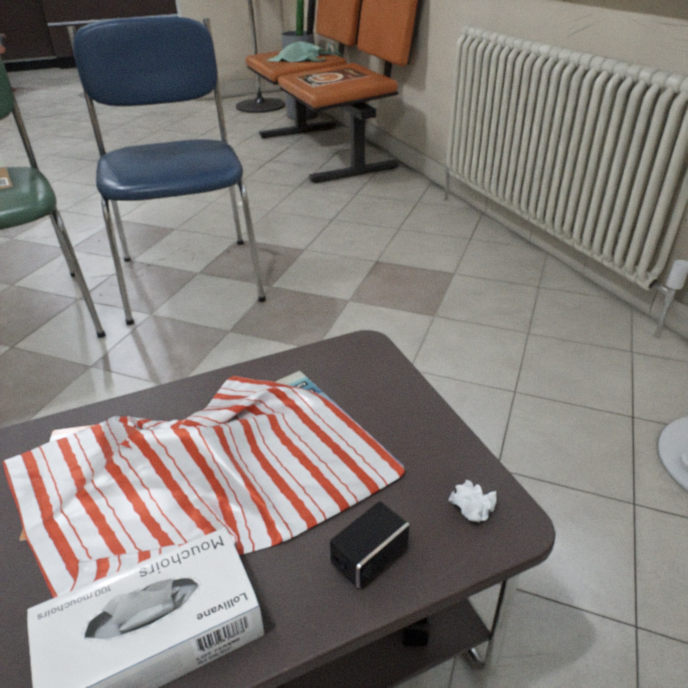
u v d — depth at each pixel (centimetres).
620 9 178.0
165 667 63.6
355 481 86.5
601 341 185.0
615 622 113.2
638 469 143.2
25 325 198.9
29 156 192.3
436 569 75.6
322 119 386.0
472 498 81.5
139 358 182.9
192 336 191.8
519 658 108.1
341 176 300.0
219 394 103.6
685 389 166.2
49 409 164.9
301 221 260.9
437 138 283.6
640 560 123.6
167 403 102.2
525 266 224.2
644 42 173.6
